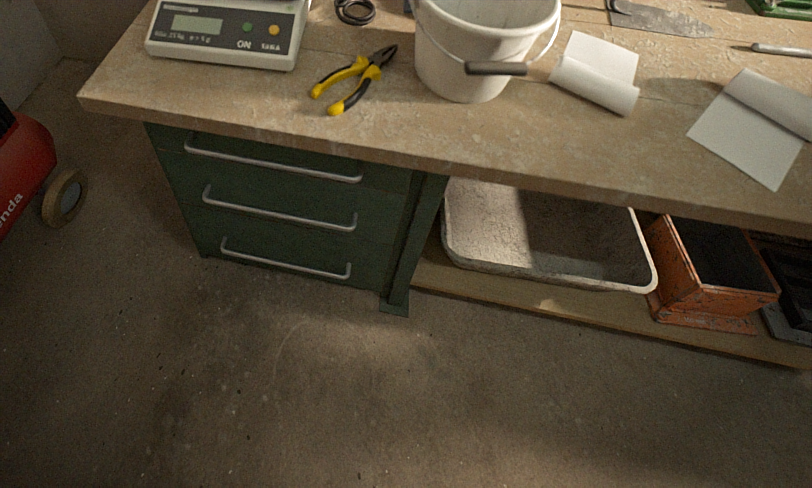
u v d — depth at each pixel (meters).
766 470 0.979
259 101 0.703
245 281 1.258
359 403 1.060
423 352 1.136
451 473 0.973
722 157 0.632
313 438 1.014
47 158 1.287
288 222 1.000
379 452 0.997
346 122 0.673
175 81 0.733
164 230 1.364
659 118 0.682
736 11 0.877
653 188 0.596
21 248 1.322
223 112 0.686
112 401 1.060
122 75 0.742
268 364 1.116
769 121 0.679
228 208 1.014
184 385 1.084
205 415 1.042
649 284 0.958
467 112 0.689
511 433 1.022
